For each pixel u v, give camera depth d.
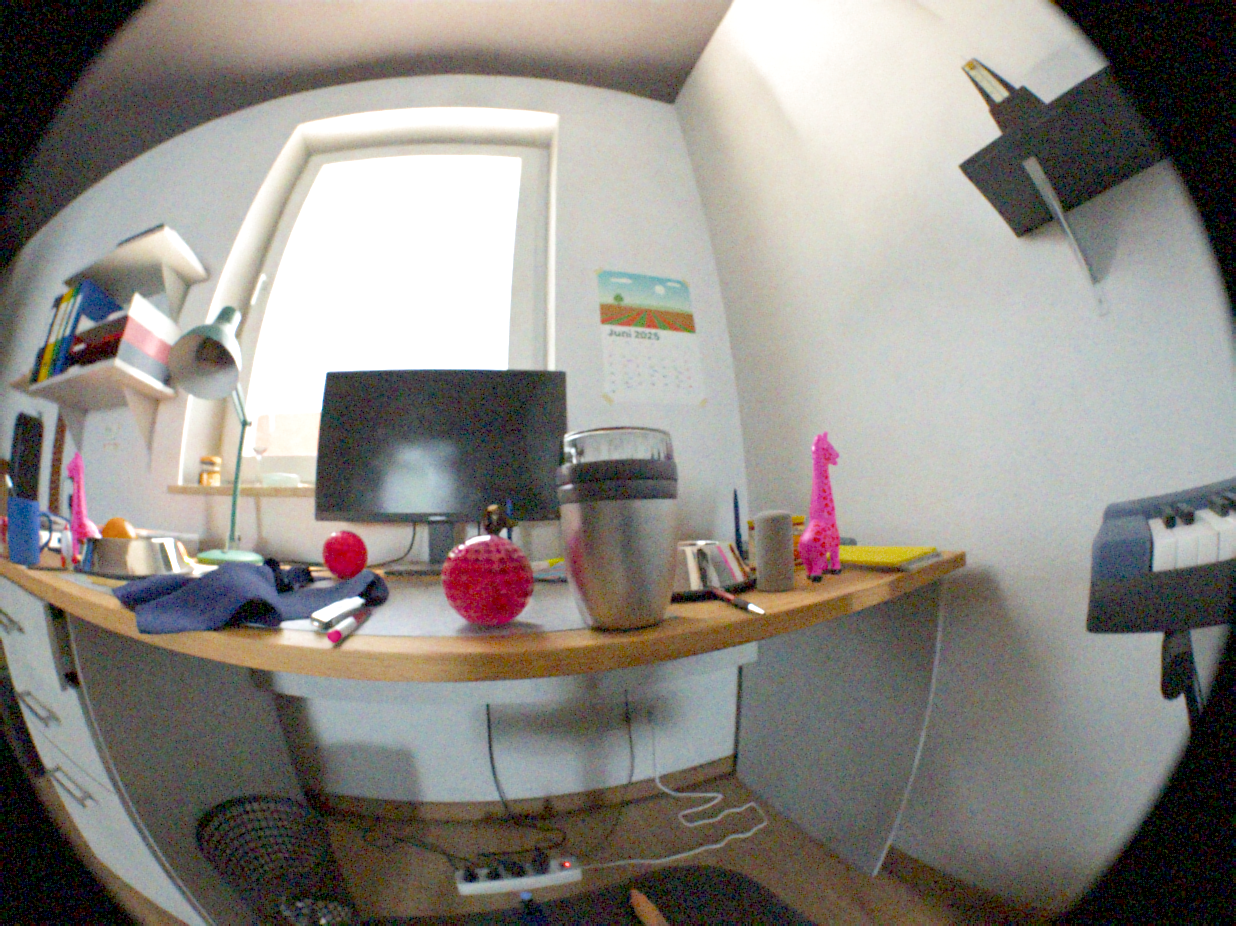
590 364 1.056
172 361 0.398
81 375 0.385
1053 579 0.300
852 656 0.635
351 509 0.709
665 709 0.972
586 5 0.820
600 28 0.944
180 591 0.230
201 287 0.762
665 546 0.327
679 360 1.129
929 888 0.255
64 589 0.130
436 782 0.782
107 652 0.201
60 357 0.339
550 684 0.796
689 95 1.221
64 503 0.479
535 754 0.865
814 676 0.728
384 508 0.729
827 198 0.710
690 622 0.333
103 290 0.503
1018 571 0.366
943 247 0.461
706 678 1.015
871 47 0.395
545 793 0.850
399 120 1.070
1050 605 0.296
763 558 0.434
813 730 0.695
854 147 0.583
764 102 0.817
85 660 0.149
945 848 0.294
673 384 1.112
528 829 0.750
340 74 0.903
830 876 0.433
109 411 0.609
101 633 0.200
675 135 1.324
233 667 0.535
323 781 0.689
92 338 0.442
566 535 0.342
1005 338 0.382
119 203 0.575
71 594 0.134
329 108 0.939
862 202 0.615
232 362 0.512
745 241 1.054
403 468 0.750
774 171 0.865
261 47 0.535
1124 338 0.165
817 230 0.766
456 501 0.770
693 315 1.170
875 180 0.563
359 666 0.240
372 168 1.195
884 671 0.551
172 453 0.699
